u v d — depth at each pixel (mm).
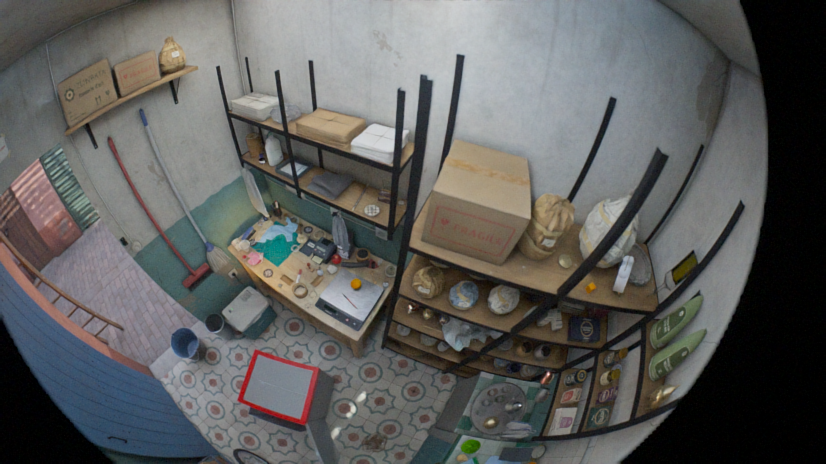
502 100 786
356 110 1147
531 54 657
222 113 1462
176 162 1233
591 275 574
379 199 1231
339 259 1572
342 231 1213
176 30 997
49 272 1142
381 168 935
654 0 281
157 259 1160
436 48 824
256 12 1165
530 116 753
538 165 810
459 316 873
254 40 1276
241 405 1076
